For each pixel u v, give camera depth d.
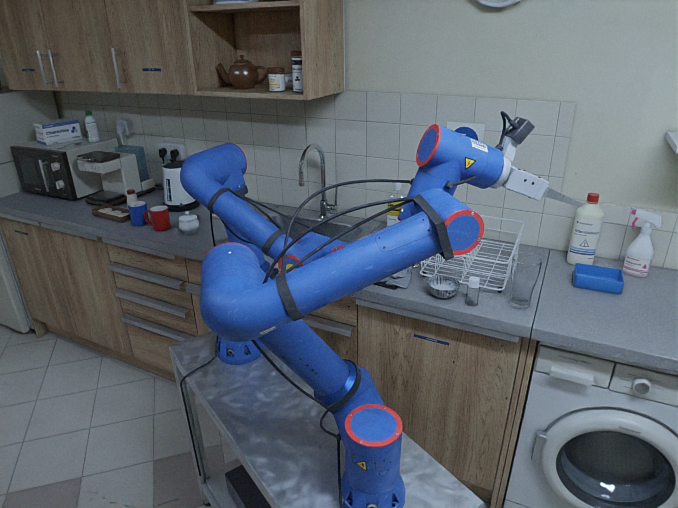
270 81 1.857
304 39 1.673
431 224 0.775
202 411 2.362
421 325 1.609
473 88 1.789
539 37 1.624
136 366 2.659
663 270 1.700
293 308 0.759
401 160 2.024
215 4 1.850
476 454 1.721
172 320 2.226
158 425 2.277
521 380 1.519
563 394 1.479
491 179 0.866
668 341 1.310
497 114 1.780
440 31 1.761
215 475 1.836
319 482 1.085
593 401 1.442
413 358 1.679
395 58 1.875
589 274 1.663
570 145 1.714
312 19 1.689
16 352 2.808
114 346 2.558
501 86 1.742
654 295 1.540
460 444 1.736
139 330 2.385
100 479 1.990
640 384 1.330
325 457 1.151
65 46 2.215
